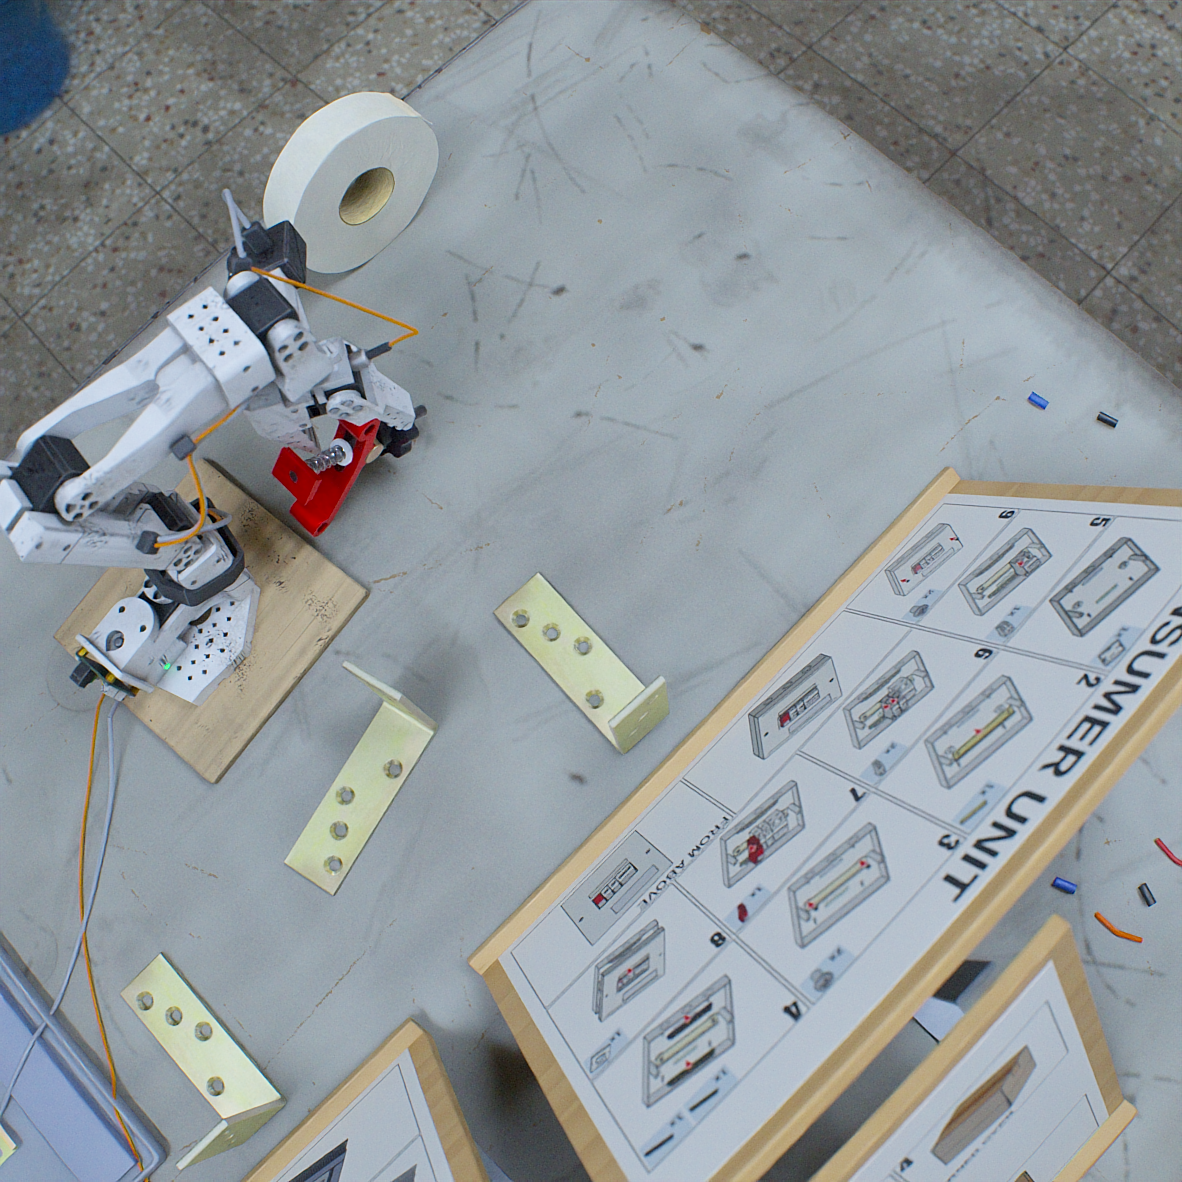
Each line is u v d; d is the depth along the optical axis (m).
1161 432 0.839
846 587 0.806
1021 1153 0.617
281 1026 0.766
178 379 0.612
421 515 0.855
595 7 0.969
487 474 0.861
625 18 0.964
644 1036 0.587
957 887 0.514
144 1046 0.767
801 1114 0.474
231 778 0.813
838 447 0.850
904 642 0.710
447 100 0.951
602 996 0.641
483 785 0.802
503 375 0.881
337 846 0.791
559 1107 0.588
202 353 0.609
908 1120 0.479
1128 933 0.747
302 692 0.826
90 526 0.624
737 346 0.876
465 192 0.925
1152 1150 0.711
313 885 0.790
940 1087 0.482
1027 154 1.838
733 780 0.727
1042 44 1.895
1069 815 0.499
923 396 0.857
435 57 1.953
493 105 0.947
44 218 1.922
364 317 0.901
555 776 0.801
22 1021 0.761
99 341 1.847
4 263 1.903
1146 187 1.811
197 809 0.808
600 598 0.831
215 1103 0.749
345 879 0.790
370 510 0.859
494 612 0.828
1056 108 1.859
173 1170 0.743
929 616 0.712
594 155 0.928
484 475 0.860
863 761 0.644
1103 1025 0.735
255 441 0.879
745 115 0.930
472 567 0.843
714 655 0.816
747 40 1.925
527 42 0.963
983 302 0.874
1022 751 0.554
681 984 0.601
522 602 0.828
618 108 0.939
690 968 0.606
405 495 0.860
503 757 0.806
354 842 0.791
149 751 0.821
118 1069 0.763
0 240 1.917
